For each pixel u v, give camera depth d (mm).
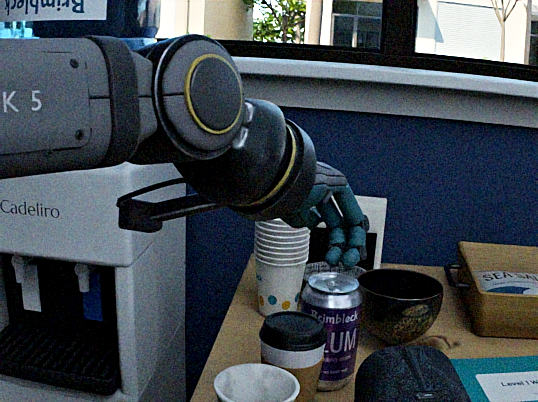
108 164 273
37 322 976
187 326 1239
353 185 1134
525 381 660
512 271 970
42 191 793
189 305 1227
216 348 742
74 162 255
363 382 537
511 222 1120
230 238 1183
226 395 530
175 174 1012
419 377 505
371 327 735
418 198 1128
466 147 1096
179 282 1099
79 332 971
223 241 1186
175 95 283
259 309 860
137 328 851
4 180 795
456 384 499
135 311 838
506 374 678
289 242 791
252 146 330
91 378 841
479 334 793
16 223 809
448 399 474
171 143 290
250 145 329
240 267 1196
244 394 545
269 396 545
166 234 986
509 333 785
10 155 225
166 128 286
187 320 1236
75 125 245
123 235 796
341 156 1124
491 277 897
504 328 783
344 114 1104
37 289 923
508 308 772
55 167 250
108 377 893
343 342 636
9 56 222
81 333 971
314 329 577
